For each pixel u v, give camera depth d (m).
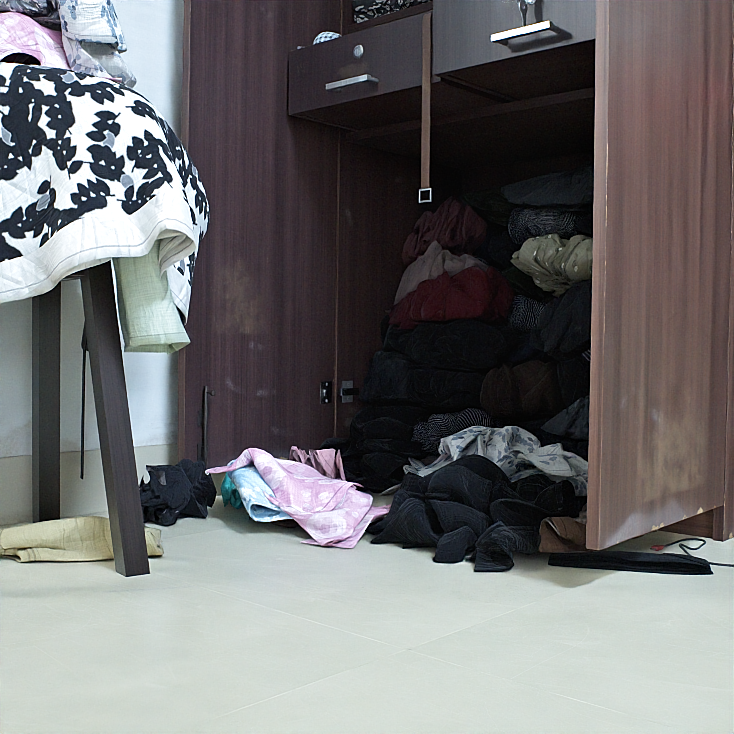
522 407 1.750
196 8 1.684
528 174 2.233
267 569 1.259
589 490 1.138
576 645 0.954
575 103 1.688
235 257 1.787
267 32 1.838
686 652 0.933
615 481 1.160
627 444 1.183
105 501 1.660
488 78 1.611
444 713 0.773
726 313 1.449
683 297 1.312
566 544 1.376
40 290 1.167
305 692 0.816
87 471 1.631
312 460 1.693
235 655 0.909
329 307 2.024
